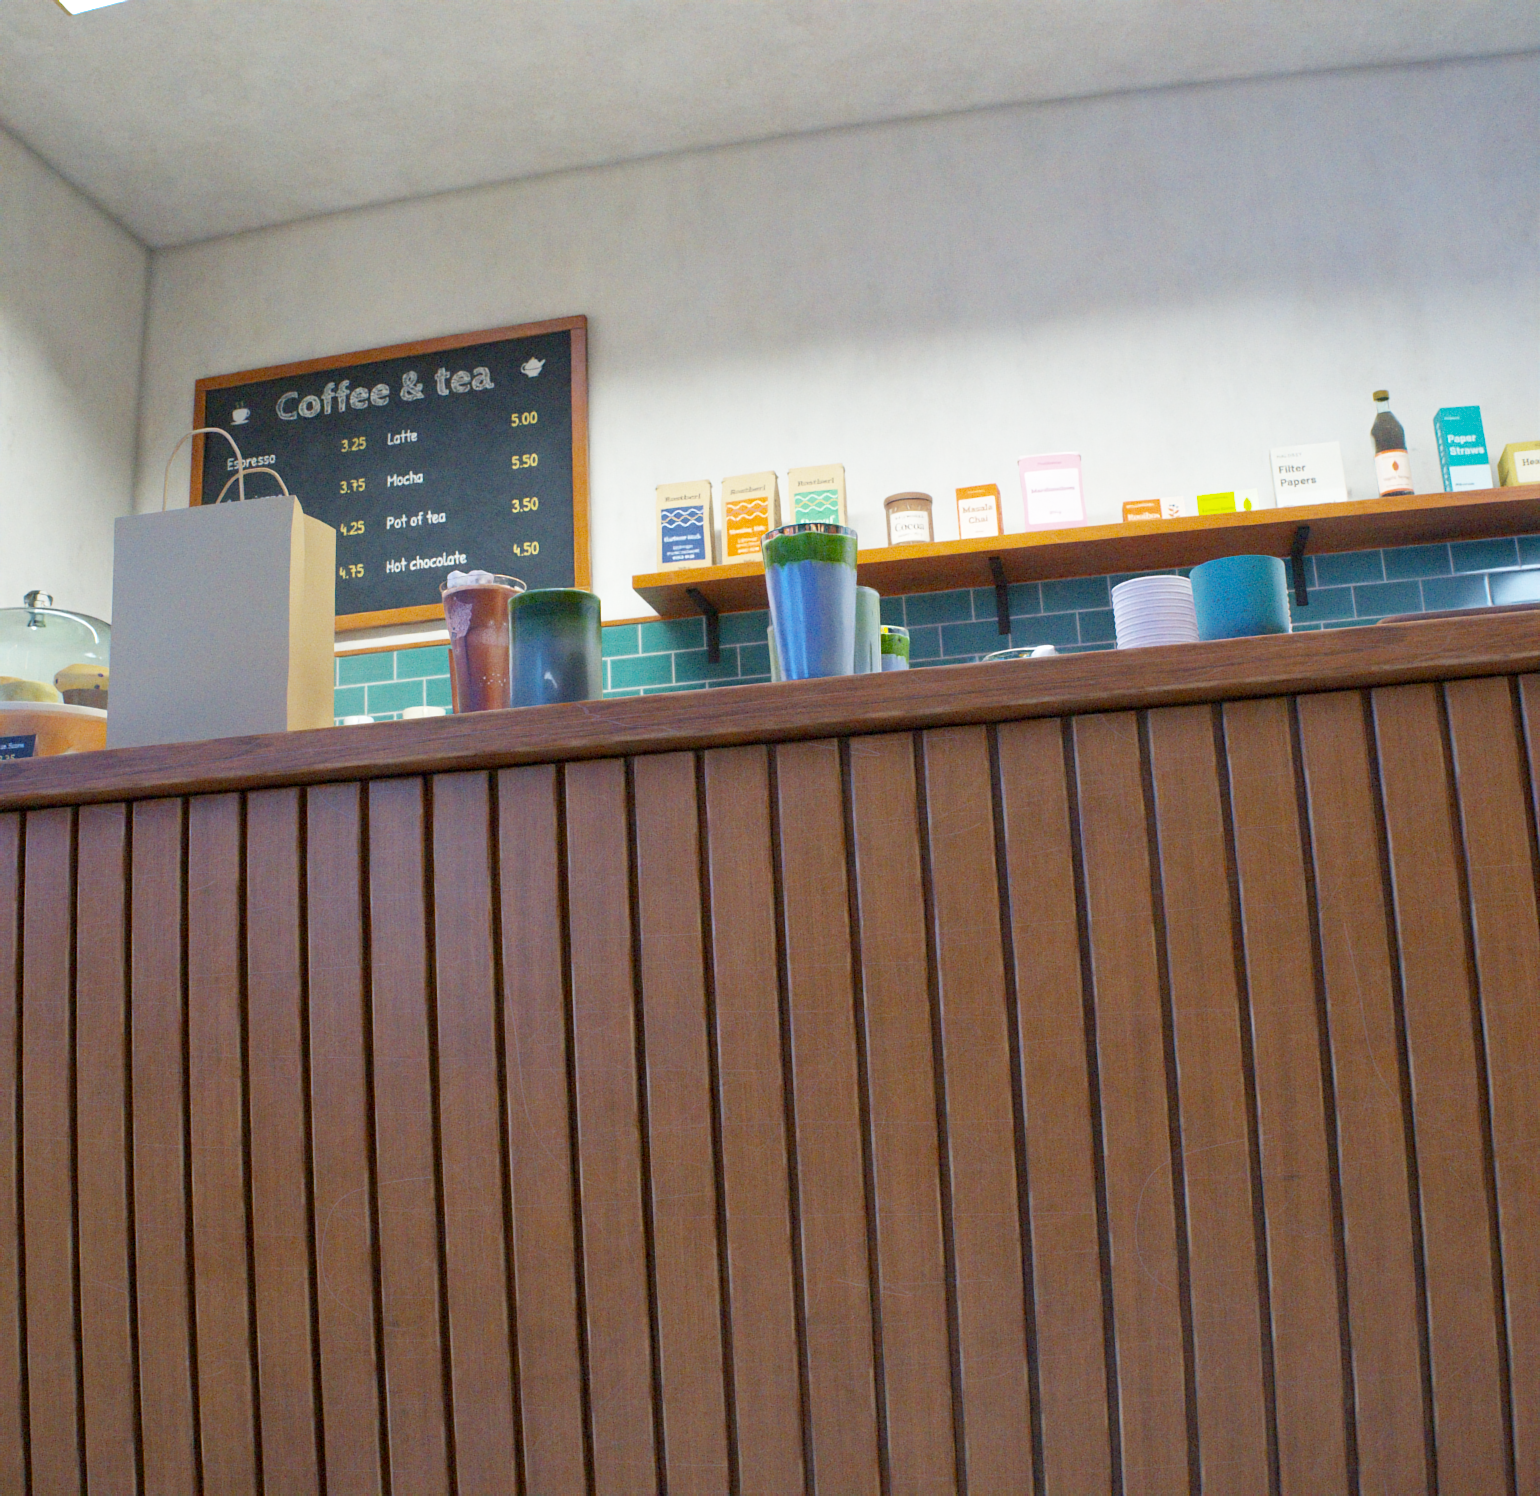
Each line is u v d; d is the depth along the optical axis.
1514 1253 1.281
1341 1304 1.314
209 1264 1.495
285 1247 1.484
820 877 1.454
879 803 1.456
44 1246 1.531
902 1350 1.363
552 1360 1.417
